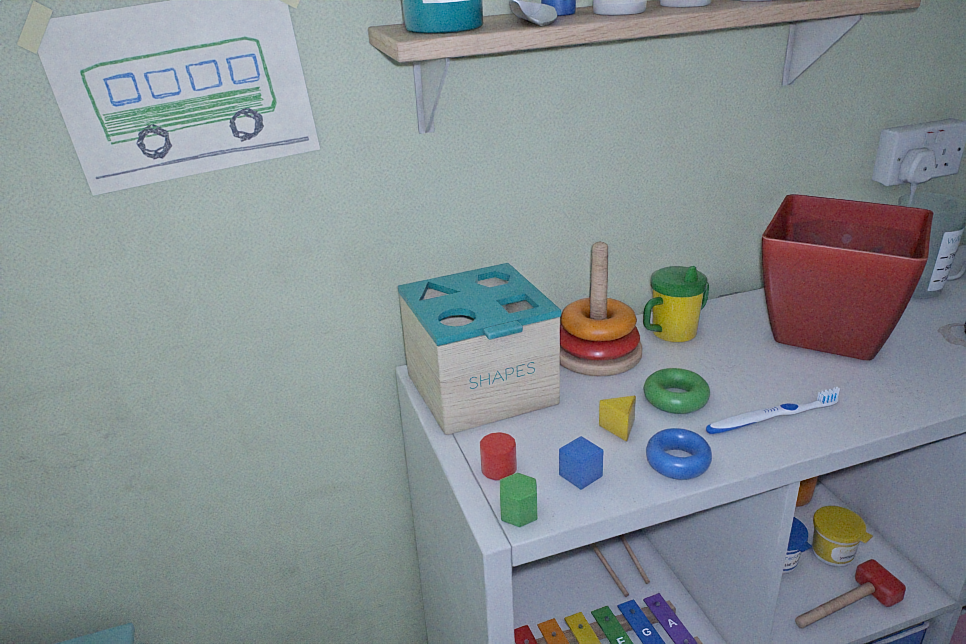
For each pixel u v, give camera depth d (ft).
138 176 2.839
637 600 3.735
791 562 3.791
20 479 3.215
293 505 3.734
